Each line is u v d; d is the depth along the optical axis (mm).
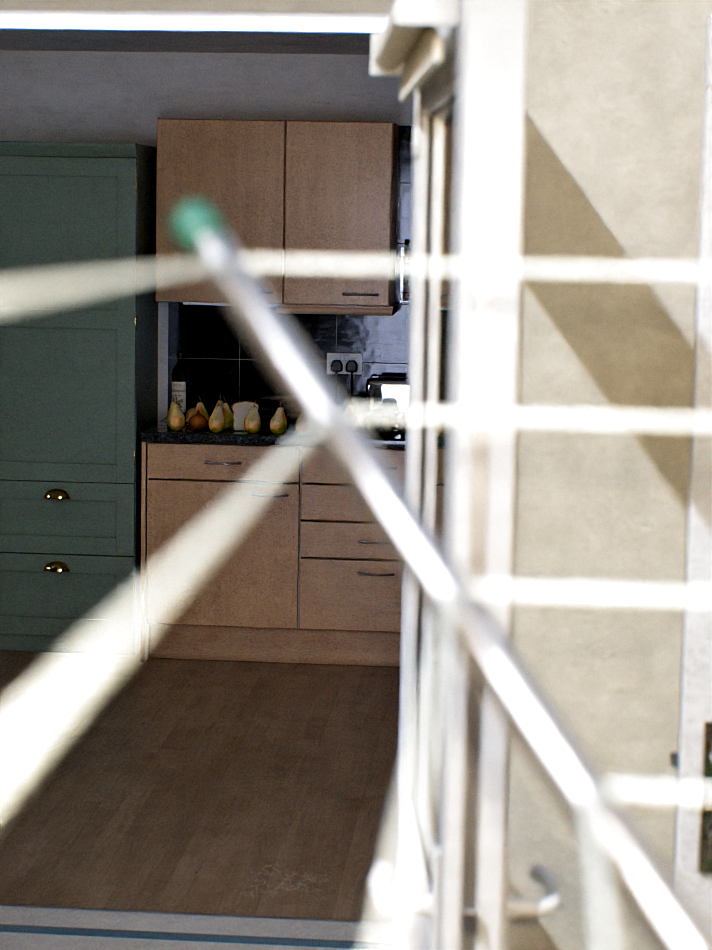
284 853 5525
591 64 2763
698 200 2773
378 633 7824
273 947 4799
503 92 1911
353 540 7716
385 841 5648
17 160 7719
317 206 7835
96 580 7904
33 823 5753
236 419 7813
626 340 2805
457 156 1982
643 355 2805
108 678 7556
